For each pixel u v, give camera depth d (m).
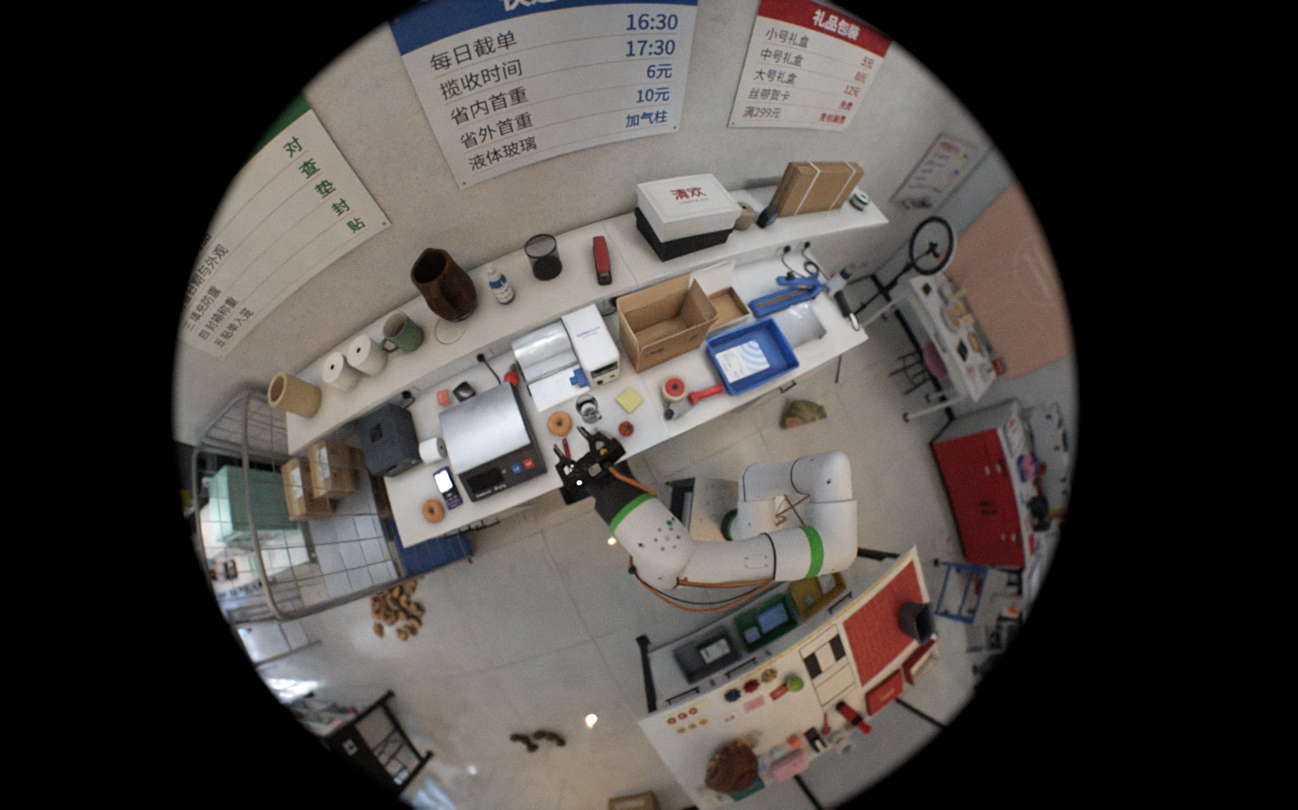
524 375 1.203
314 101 0.206
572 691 1.593
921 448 2.050
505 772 1.331
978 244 1.252
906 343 2.314
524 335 1.220
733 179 0.857
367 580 0.996
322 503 0.998
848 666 0.918
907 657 0.900
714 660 1.422
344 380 0.657
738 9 0.308
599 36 0.341
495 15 0.240
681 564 0.468
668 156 0.701
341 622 1.597
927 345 1.819
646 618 1.751
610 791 1.314
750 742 0.836
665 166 0.733
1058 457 0.973
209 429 0.522
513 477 1.092
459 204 0.594
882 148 0.811
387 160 0.403
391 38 0.194
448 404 1.207
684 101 0.542
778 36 0.372
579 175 0.670
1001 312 1.274
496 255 0.803
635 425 1.201
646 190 0.699
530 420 1.200
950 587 1.702
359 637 1.580
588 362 1.050
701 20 0.336
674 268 0.803
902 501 1.935
